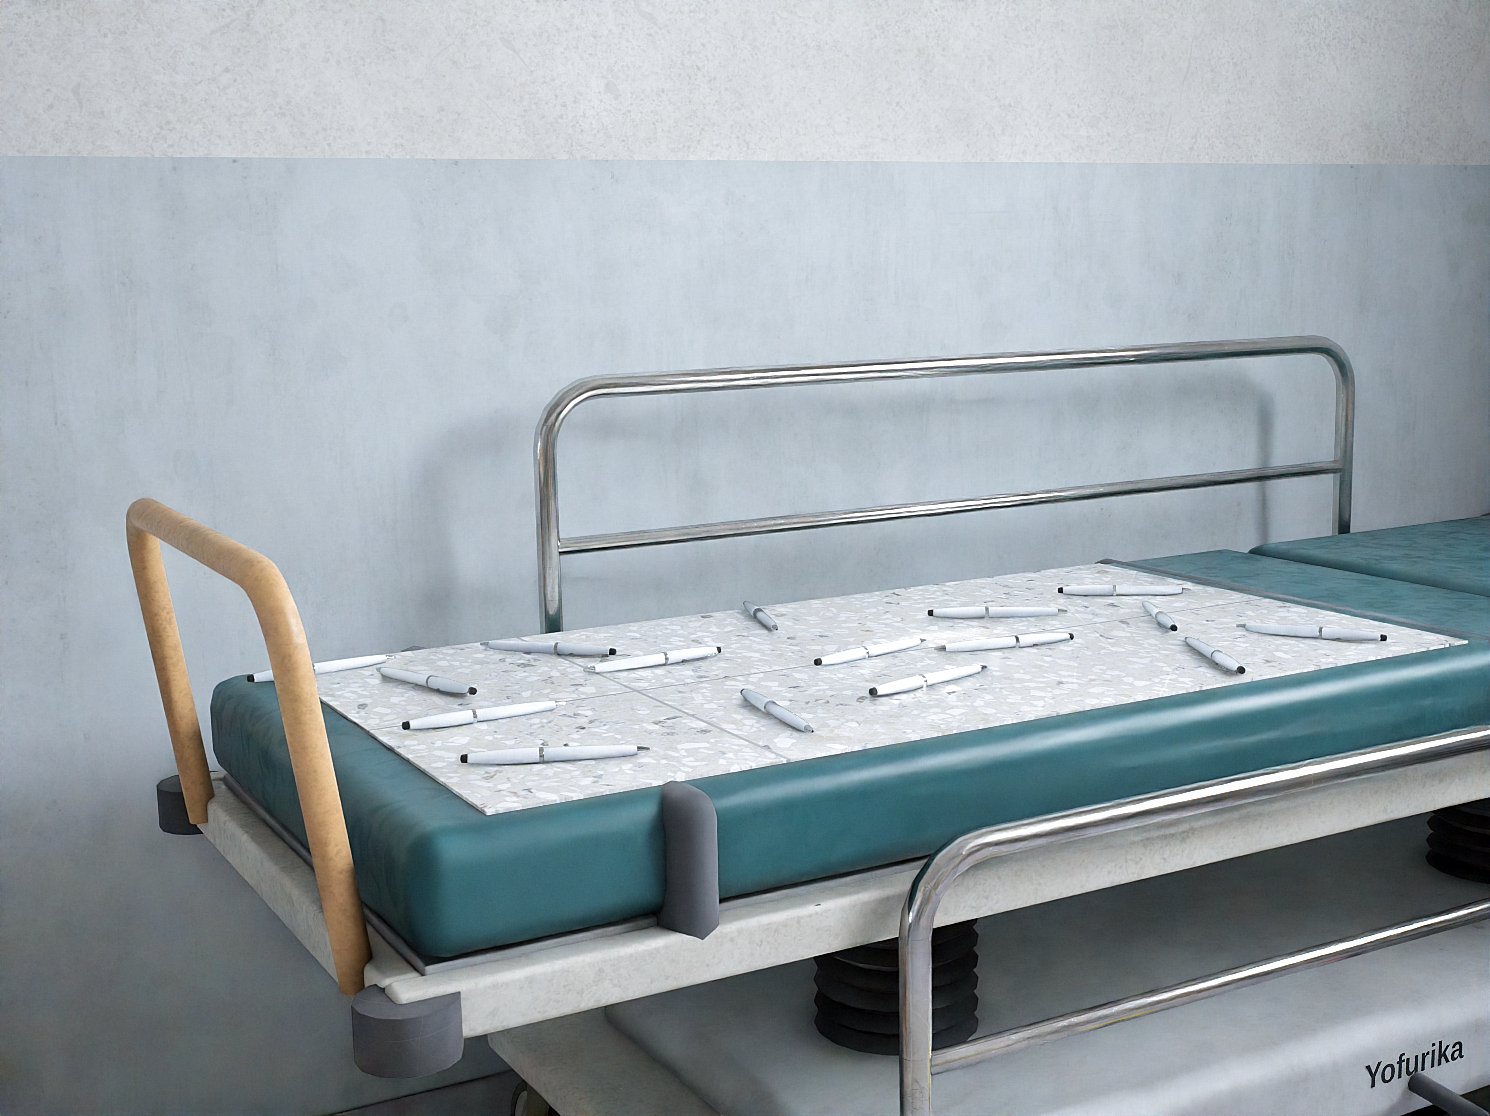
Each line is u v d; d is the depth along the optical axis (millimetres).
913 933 1325
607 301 1965
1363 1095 1713
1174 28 2291
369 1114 1949
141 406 1744
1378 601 1892
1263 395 2446
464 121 1862
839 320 2109
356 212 1820
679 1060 1717
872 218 2113
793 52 2035
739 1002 1799
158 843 1806
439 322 1877
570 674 1626
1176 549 2406
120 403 1734
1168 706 1498
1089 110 2244
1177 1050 1673
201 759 1603
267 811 1558
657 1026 1768
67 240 1693
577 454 1971
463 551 1922
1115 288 2300
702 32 1978
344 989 1232
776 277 2061
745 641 1748
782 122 2039
